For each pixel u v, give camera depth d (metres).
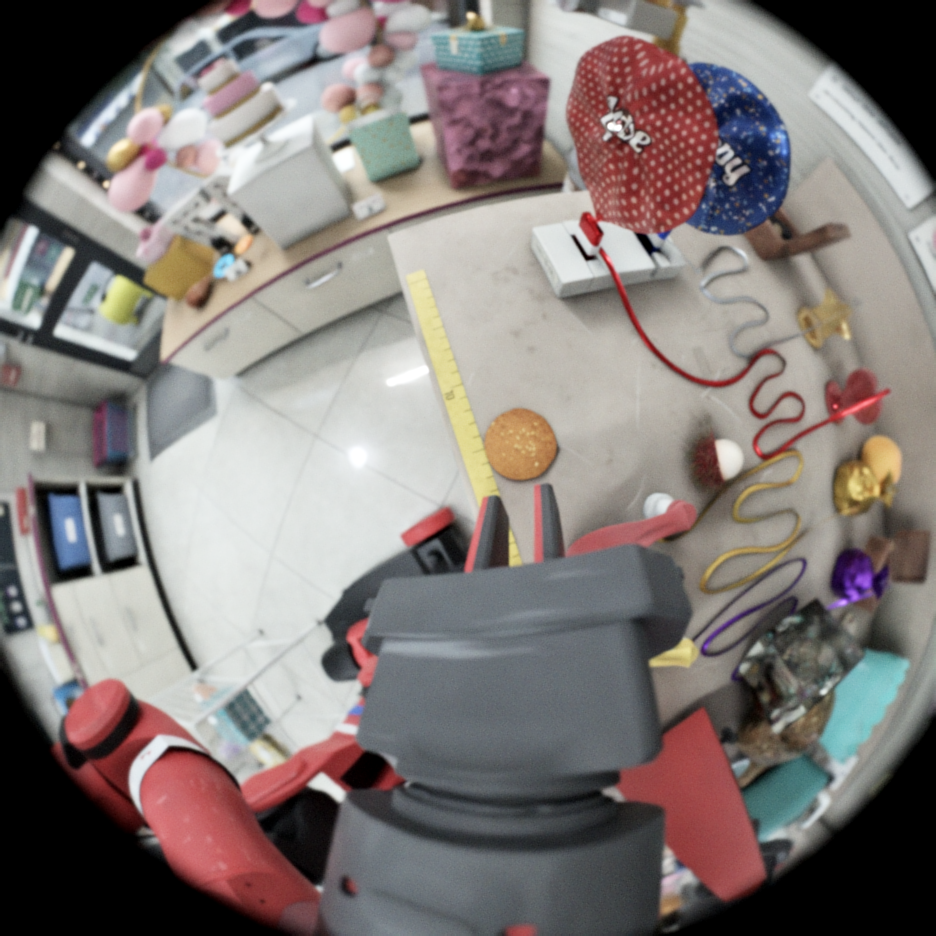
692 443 0.200
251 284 0.719
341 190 0.645
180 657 0.996
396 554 1.105
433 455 1.122
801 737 0.099
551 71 0.430
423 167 0.719
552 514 0.127
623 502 0.206
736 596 0.195
